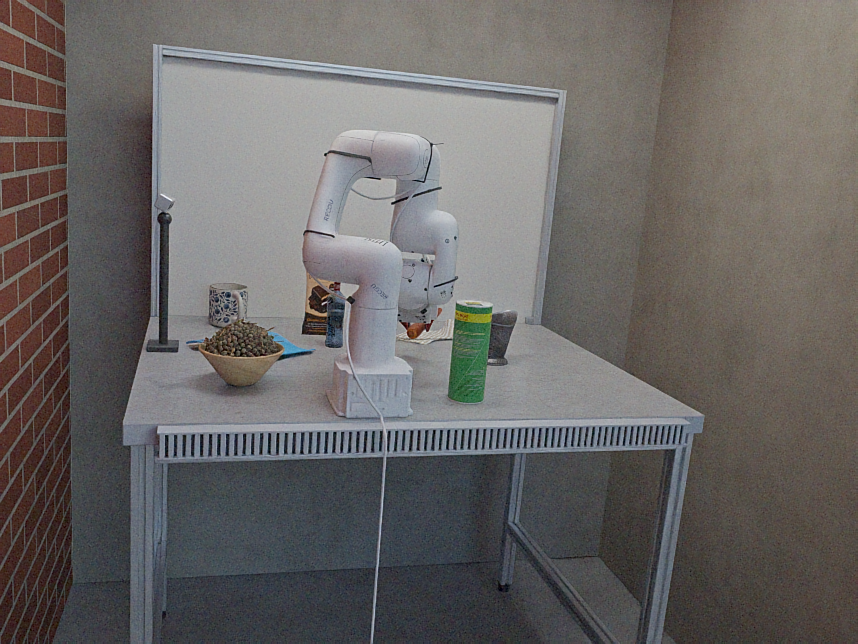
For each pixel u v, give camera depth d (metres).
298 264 1.990
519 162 2.088
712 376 2.007
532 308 2.191
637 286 2.378
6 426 1.442
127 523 2.178
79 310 2.026
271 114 1.893
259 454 1.233
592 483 2.512
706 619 2.005
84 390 2.072
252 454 1.231
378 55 2.066
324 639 2.028
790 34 1.761
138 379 1.413
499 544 2.479
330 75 1.910
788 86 1.763
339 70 1.895
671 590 2.161
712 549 1.988
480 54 2.130
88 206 1.977
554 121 2.081
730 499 1.924
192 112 1.845
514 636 2.108
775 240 1.792
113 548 2.184
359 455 1.318
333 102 1.926
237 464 2.217
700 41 2.095
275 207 1.944
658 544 1.538
